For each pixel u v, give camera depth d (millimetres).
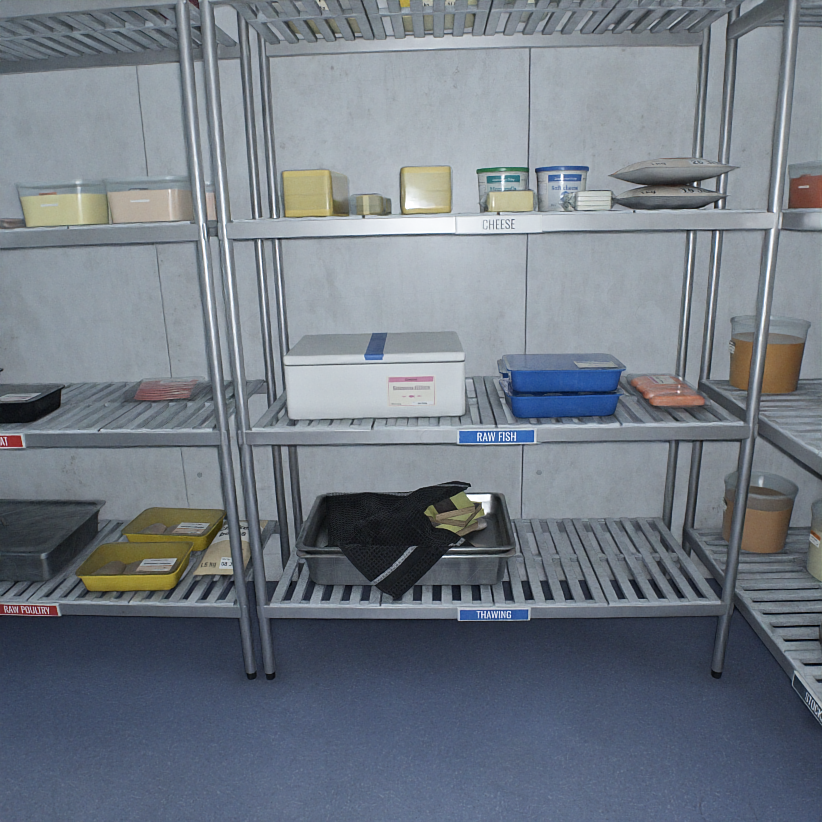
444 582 1569
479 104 1659
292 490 1905
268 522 1938
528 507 1961
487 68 1635
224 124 1693
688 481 1921
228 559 1624
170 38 1519
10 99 1691
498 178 1525
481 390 1658
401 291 1798
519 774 1288
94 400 1664
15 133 1715
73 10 1185
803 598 1488
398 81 1651
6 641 1735
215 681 1579
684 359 1756
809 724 1379
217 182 1264
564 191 1528
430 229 1275
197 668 1627
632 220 1256
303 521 1953
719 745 1337
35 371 1899
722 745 1337
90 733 1411
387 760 1333
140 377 1892
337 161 1710
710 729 1382
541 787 1255
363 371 1415
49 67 1610
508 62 1629
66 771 1306
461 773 1295
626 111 1650
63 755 1348
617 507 1951
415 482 1952
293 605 1520
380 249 1769
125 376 1893
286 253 1780
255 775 1299
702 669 1572
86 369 1892
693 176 1383
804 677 1222
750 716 1413
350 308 1816
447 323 1818
